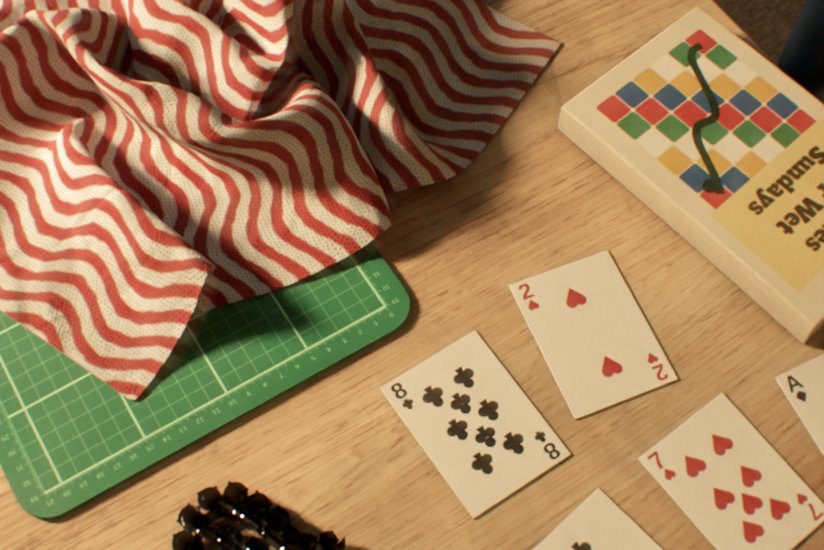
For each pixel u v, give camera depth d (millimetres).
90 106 719
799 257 650
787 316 643
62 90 713
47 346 643
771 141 689
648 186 677
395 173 685
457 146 711
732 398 633
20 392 630
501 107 726
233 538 587
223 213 684
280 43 688
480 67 740
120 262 656
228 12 721
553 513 601
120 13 759
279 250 672
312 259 668
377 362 643
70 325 648
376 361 643
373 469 613
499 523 599
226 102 694
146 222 647
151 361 636
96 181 660
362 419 627
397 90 725
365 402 631
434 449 617
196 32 695
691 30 731
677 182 674
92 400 628
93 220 664
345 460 615
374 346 648
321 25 716
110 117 716
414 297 662
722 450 617
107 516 599
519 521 599
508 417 626
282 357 641
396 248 678
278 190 681
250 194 687
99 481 606
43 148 706
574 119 696
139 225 647
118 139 710
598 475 612
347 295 660
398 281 664
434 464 614
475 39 751
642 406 631
